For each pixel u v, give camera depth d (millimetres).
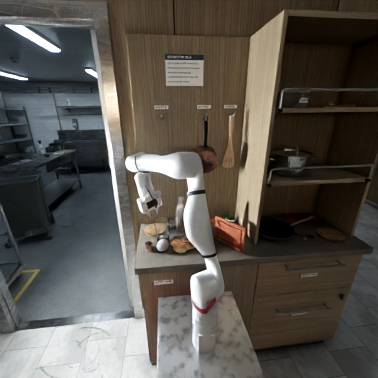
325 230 1339
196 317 743
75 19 1040
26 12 1003
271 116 974
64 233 3118
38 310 1901
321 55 1207
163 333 863
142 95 1177
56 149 4543
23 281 2233
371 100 1121
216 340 834
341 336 1647
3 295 1609
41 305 1950
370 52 1112
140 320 1796
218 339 838
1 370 1459
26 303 1973
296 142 1381
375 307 1885
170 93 1190
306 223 1457
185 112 1236
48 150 4376
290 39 1111
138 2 1041
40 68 4069
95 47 1176
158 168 765
